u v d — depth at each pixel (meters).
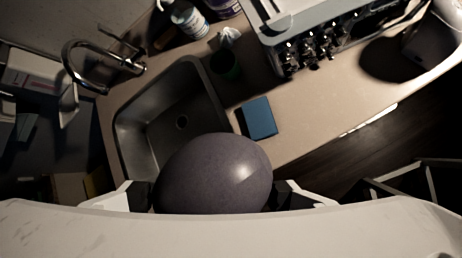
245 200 0.090
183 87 0.677
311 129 0.416
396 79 0.350
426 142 0.936
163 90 0.645
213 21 0.539
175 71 0.587
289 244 0.052
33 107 0.597
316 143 0.409
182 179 0.092
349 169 1.116
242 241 0.054
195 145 0.101
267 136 0.437
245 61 0.489
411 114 0.987
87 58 0.564
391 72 0.355
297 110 0.431
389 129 1.039
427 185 0.827
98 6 0.432
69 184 1.221
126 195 0.097
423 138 0.946
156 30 0.588
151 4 0.510
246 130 0.472
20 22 0.332
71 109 0.506
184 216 0.066
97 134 1.016
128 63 0.559
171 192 0.094
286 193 0.105
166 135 0.739
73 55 0.523
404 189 0.968
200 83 0.696
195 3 0.556
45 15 0.364
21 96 0.521
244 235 0.057
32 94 0.546
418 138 0.959
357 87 0.384
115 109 0.667
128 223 0.058
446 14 0.203
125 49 0.596
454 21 0.198
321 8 0.237
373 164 1.061
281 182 0.116
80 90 0.648
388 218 0.059
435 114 0.920
